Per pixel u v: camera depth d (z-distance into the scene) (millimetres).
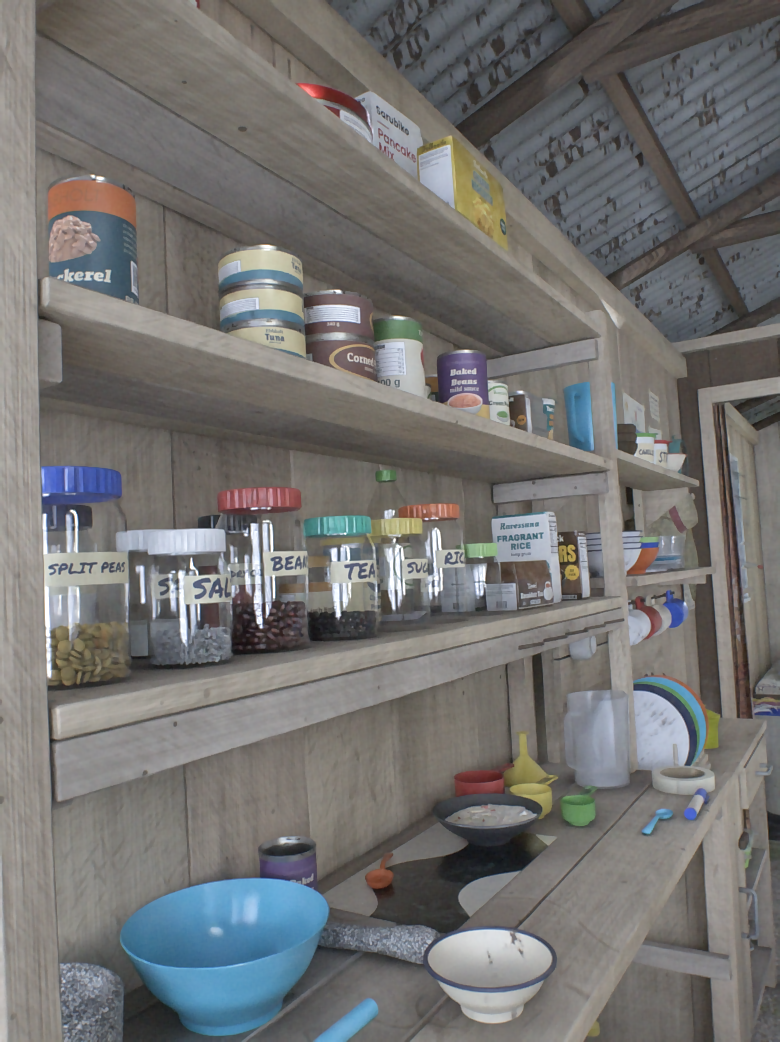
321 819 1196
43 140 838
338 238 1136
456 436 1154
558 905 1033
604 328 1730
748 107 2230
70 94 762
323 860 1192
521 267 1313
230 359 689
